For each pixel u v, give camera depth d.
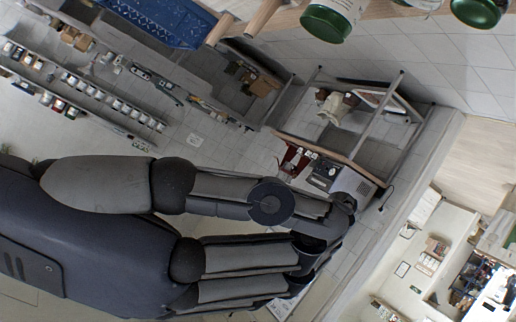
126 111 4.382
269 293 0.153
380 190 3.114
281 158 4.566
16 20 3.695
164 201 0.125
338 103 3.521
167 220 5.168
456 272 8.649
